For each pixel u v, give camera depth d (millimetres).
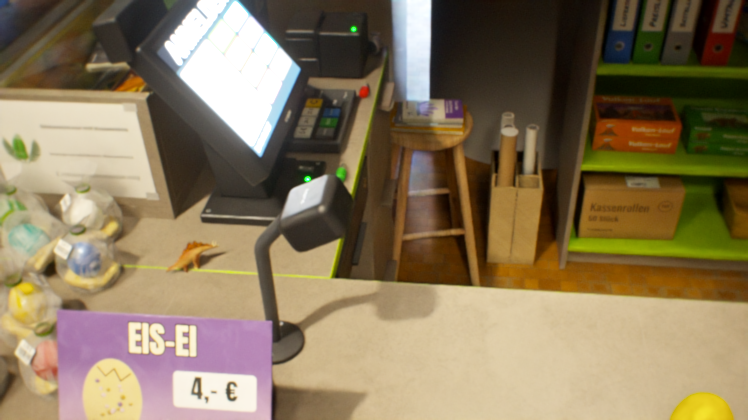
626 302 1220
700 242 2675
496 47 2981
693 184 2895
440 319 1203
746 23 2311
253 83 1335
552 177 3210
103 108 1307
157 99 1333
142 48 1133
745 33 2325
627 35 2225
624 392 1073
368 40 1991
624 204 2611
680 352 1130
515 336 1168
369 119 1731
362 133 1680
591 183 2610
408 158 2363
